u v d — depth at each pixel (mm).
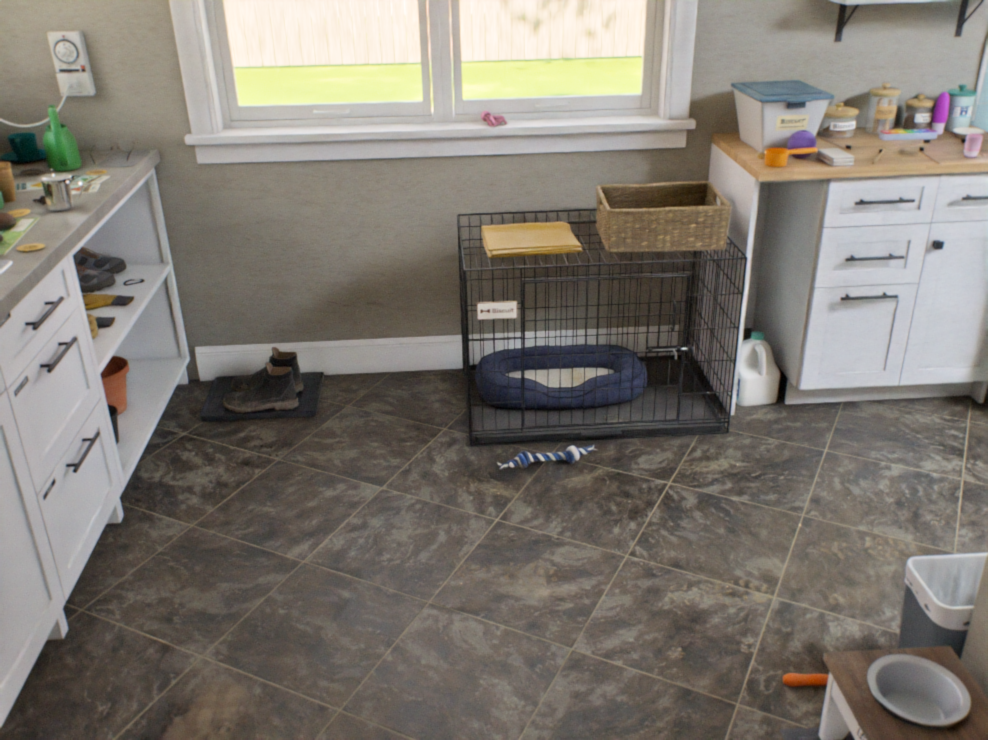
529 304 3705
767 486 3002
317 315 3660
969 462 3111
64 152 2997
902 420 3361
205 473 3125
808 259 3206
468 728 2150
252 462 3181
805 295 3246
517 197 3510
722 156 3351
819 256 3141
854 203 3047
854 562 2658
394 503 2950
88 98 3248
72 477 2506
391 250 3565
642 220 3014
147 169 3181
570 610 2496
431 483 3047
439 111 3434
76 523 2520
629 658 2337
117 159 3185
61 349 2454
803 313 3271
